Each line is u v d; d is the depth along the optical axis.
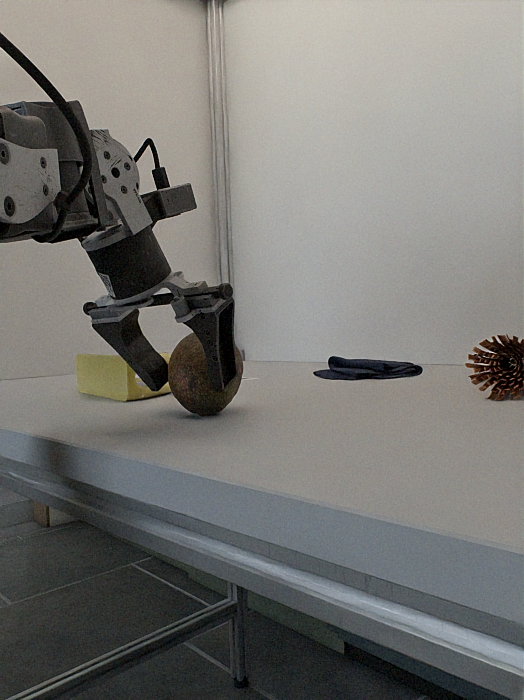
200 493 0.326
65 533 2.634
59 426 0.511
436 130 1.047
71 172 0.385
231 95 1.413
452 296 1.043
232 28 1.398
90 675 1.166
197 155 1.401
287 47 1.280
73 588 2.060
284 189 1.310
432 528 0.227
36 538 2.583
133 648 1.243
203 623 1.374
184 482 0.335
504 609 0.207
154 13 1.315
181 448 0.396
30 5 1.121
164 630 1.315
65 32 1.170
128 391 0.669
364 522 0.248
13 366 1.102
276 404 0.604
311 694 1.419
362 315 1.181
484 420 0.462
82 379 0.794
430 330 1.077
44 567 2.256
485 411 0.507
